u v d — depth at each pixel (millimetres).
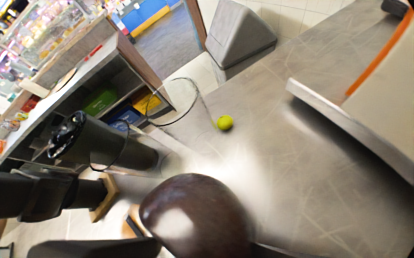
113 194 253
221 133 236
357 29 221
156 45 3015
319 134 174
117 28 1271
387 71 83
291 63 246
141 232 205
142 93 1521
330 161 155
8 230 1643
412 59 66
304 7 512
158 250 91
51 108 991
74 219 284
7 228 1645
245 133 218
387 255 98
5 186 117
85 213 278
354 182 136
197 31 1808
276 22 680
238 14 557
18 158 1219
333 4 418
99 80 1617
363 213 122
